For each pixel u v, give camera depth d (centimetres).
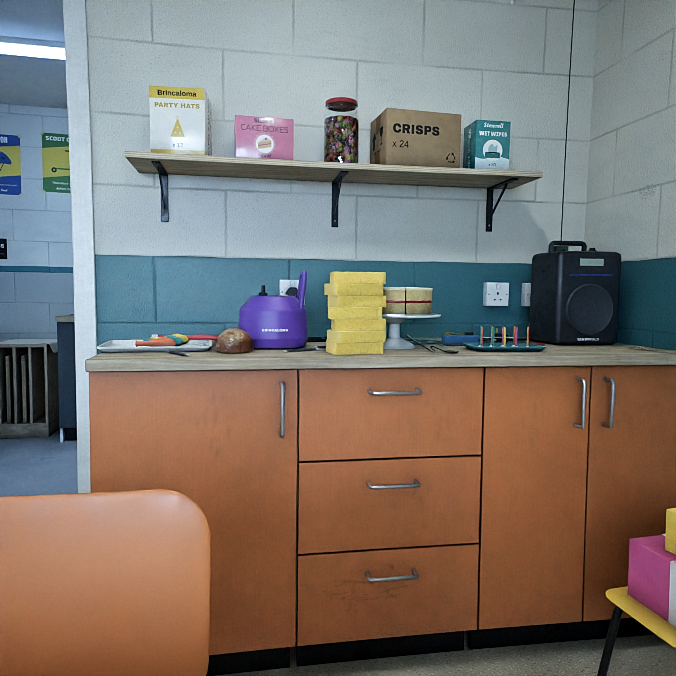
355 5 190.6
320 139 192.1
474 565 153.4
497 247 205.7
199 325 190.1
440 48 196.5
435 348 164.8
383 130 178.5
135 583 53.8
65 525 53.3
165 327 188.4
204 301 189.8
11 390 384.8
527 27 201.1
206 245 188.5
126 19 179.3
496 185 195.7
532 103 203.6
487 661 158.0
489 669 154.7
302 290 159.4
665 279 171.5
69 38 175.7
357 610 148.8
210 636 142.7
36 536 52.9
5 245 411.9
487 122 184.8
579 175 208.8
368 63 192.8
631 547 126.6
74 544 53.3
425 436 148.2
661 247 173.2
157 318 187.7
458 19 196.8
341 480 145.3
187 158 164.5
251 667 152.3
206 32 183.5
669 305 169.9
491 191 203.1
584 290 177.4
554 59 203.7
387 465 147.1
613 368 155.8
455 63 197.8
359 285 145.4
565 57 204.3
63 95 383.8
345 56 191.4
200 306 189.7
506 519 153.9
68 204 416.9
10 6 266.0
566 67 204.7
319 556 145.9
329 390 143.0
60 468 320.7
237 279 191.1
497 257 206.0
